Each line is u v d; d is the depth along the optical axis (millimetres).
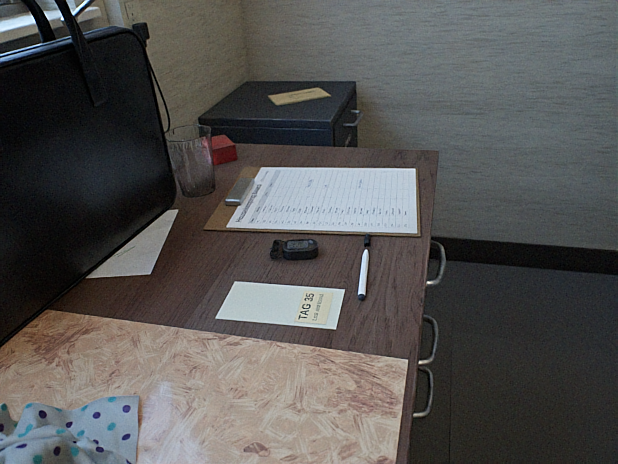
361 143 1761
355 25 1564
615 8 1369
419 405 1346
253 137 1374
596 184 1625
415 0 1485
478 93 1574
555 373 1407
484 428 1272
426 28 1516
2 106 514
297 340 533
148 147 740
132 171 710
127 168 699
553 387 1366
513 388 1372
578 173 1621
